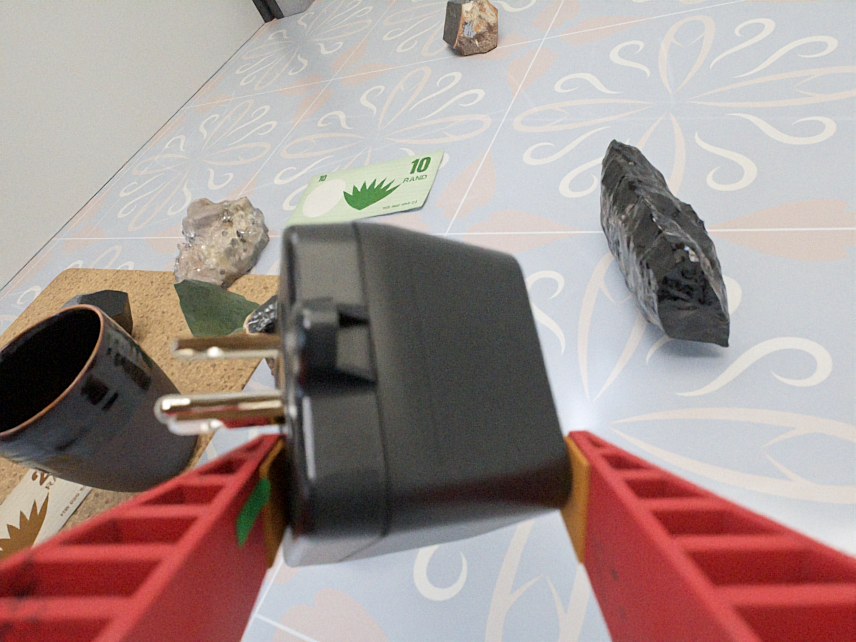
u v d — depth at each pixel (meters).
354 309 0.088
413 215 0.406
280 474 0.104
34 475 0.374
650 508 0.078
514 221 0.361
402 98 0.530
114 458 0.282
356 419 0.084
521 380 0.102
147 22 0.708
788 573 0.068
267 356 0.100
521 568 0.227
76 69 0.642
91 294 0.404
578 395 0.266
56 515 0.342
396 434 0.084
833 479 0.206
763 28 0.392
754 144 0.326
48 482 0.363
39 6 0.606
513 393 0.100
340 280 0.093
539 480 0.096
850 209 0.275
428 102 0.506
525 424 0.098
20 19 0.592
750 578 0.068
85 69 0.650
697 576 0.061
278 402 0.105
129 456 0.288
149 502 0.081
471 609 0.224
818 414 0.222
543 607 0.215
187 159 0.633
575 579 0.217
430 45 0.583
